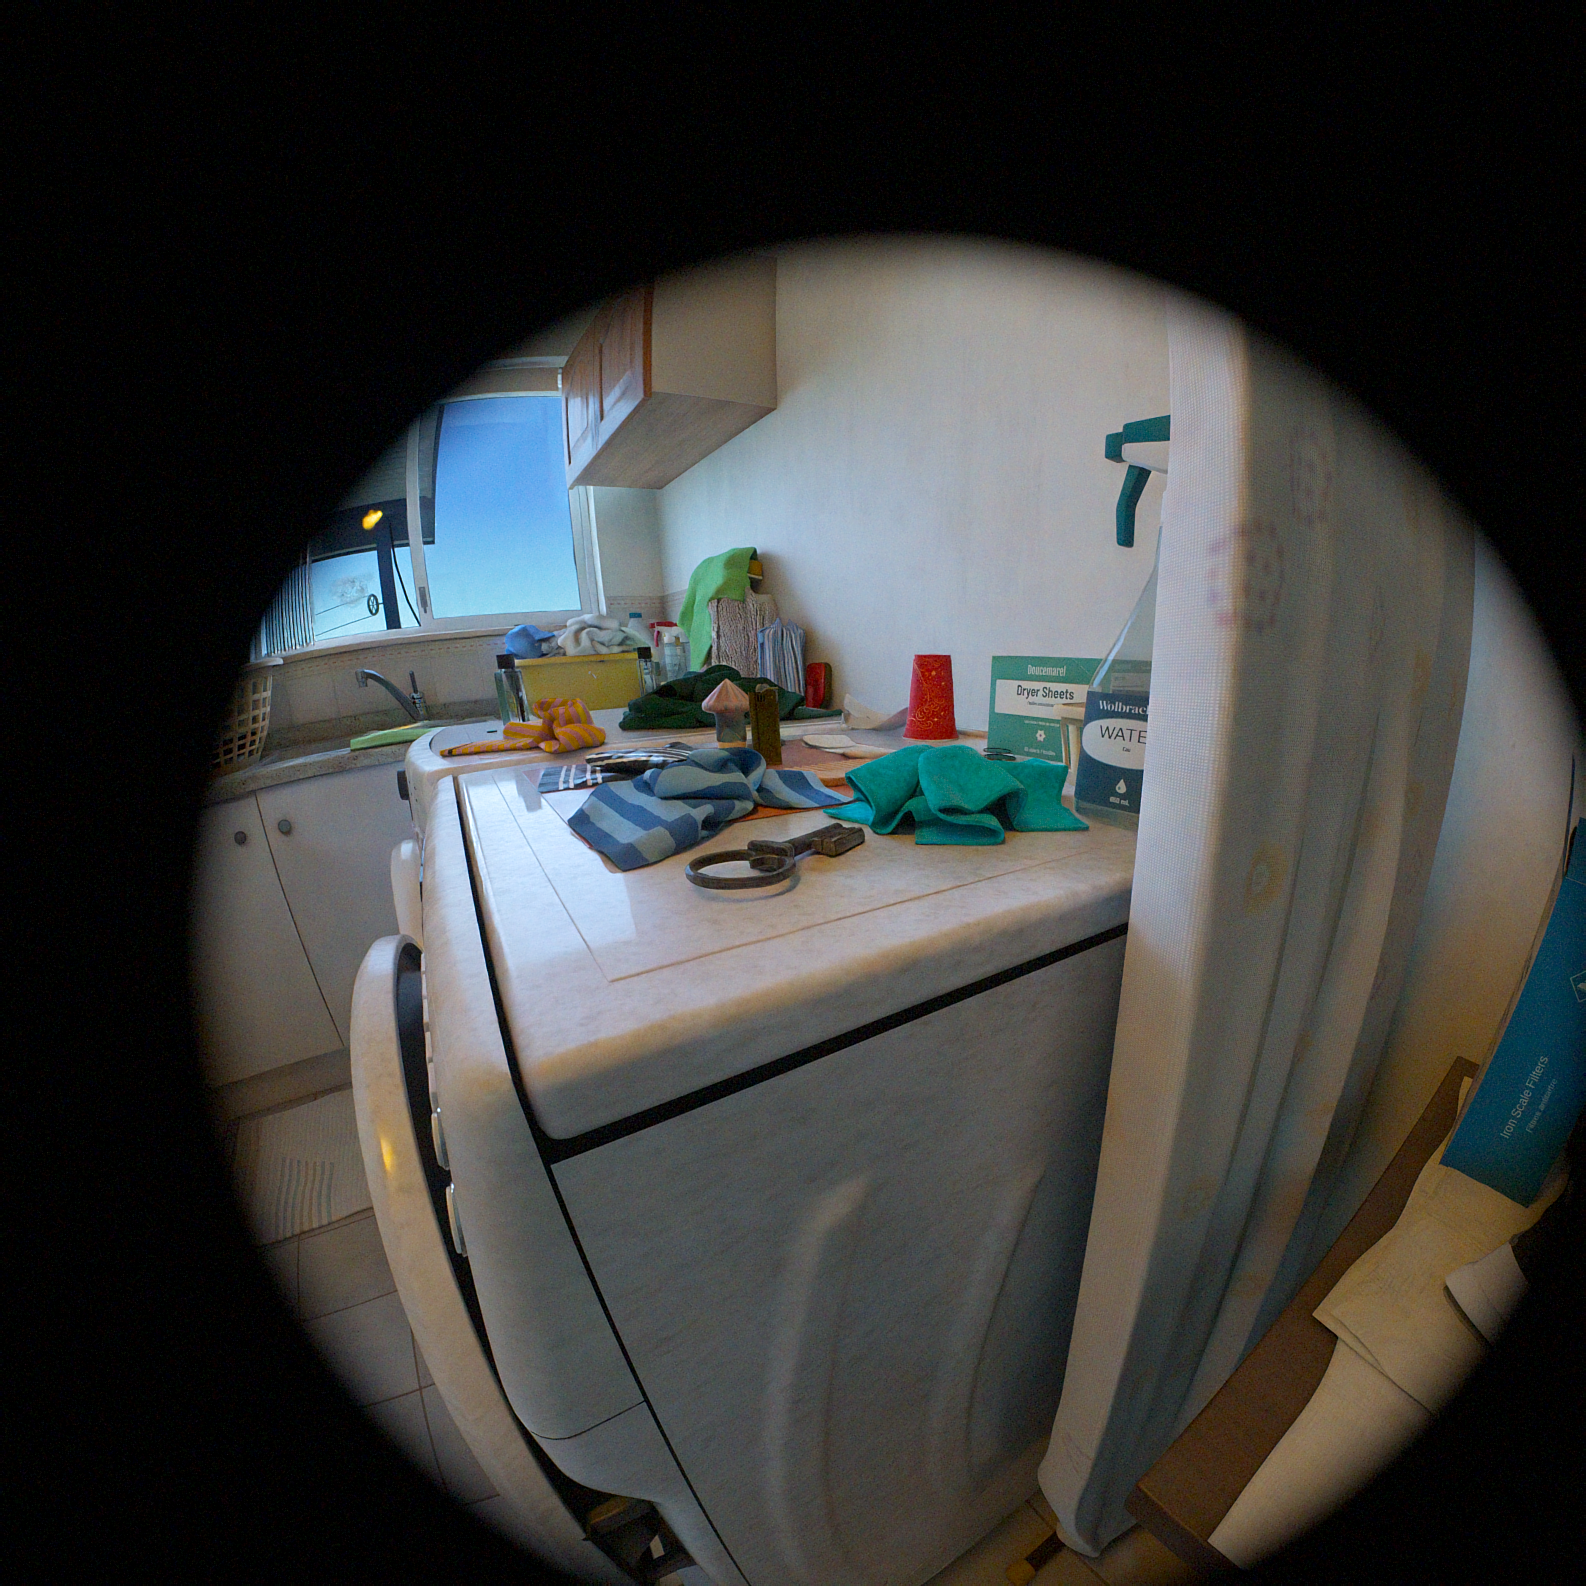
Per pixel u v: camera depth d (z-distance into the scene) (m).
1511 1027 0.355
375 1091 0.331
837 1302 0.313
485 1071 0.183
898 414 1.027
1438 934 0.608
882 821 0.427
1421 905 0.558
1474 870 0.565
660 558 2.123
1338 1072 0.447
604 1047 0.198
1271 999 0.365
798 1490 0.370
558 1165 0.199
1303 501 0.232
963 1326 0.419
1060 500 0.833
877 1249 0.326
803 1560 0.424
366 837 1.433
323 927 1.433
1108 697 0.407
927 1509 0.552
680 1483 0.300
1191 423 0.218
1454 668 0.400
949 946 0.275
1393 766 0.366
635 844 0.368
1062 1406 0.483
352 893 1.453
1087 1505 0.518
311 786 1.317
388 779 1.422
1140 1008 0.316
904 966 0.262
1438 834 0.529
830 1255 0.295
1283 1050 0.390
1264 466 0.204
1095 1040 0.387
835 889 0.322
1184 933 0.277
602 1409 0.247
